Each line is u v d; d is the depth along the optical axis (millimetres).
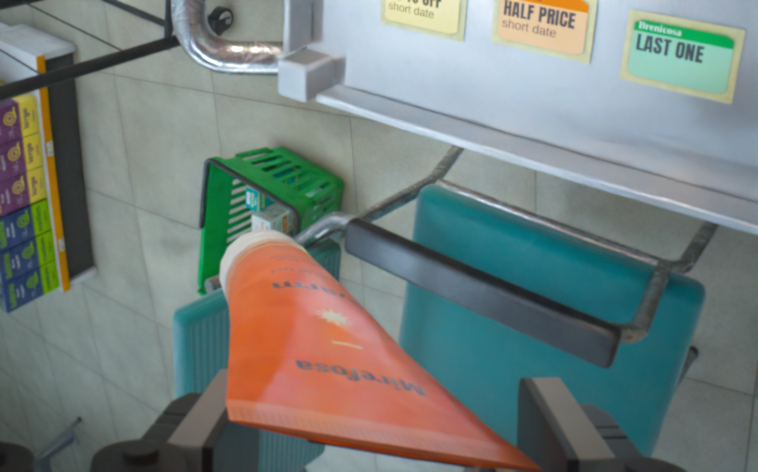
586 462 85
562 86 383
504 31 396
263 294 152
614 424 104
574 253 873
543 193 1385
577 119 381
